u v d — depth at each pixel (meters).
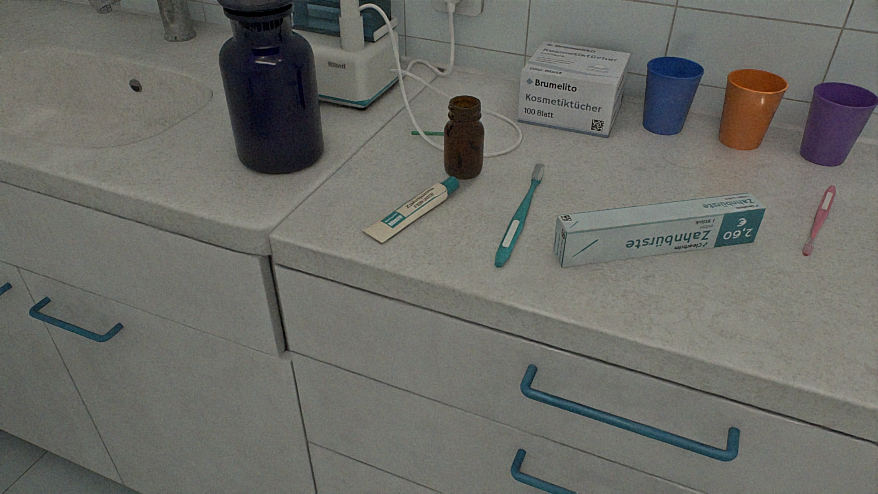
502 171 0.826
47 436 1.346
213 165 0.832
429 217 0.748
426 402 0.780
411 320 0.708
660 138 0.896
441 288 0.662
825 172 0.830
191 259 0.803
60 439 1.327
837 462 0.591
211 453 1.088
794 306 0.637
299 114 0.778
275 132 0.776
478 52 1.041
